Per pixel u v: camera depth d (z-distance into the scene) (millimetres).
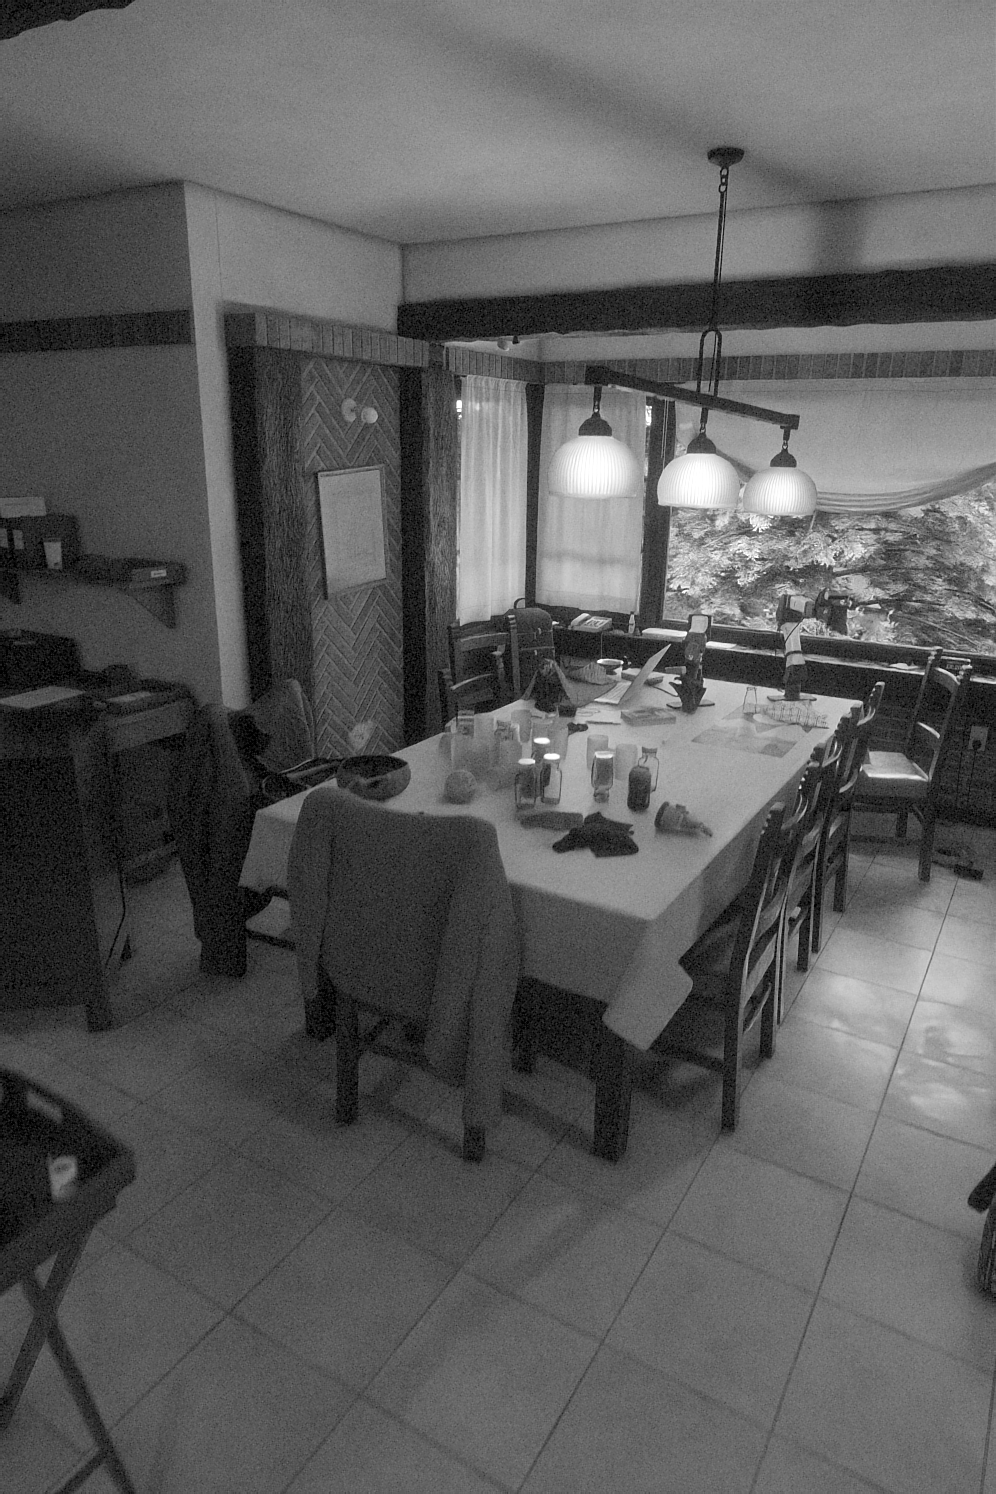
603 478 2639
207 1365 1919
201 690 3917
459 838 2154
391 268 4282
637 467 2713
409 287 4358
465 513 5023
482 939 2177
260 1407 1838
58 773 2713
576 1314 2047
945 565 9206
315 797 2286
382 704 4767
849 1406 1861
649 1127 2611
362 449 4307
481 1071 2215
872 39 2053
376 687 4701
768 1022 2884
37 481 4114
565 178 3177
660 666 5295
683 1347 1976
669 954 2164
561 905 2252
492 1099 2231
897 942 3617
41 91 2462
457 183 3264
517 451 5333
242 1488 1695
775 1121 2644
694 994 2567
